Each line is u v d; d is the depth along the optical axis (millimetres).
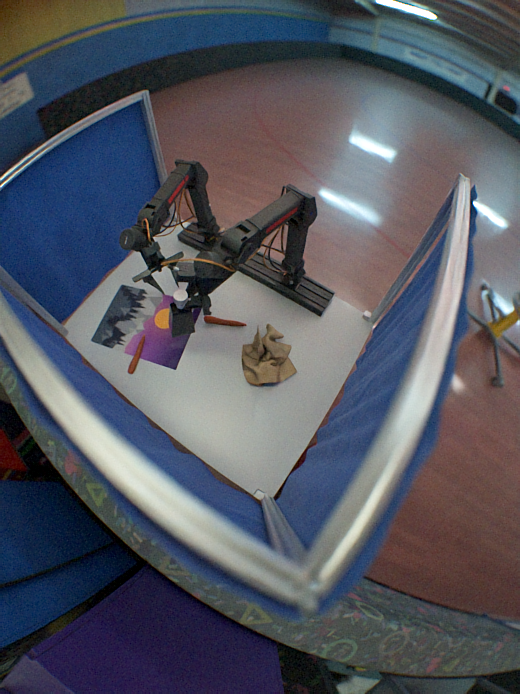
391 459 220
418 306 515
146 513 227
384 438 229
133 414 789
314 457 749
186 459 676
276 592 169
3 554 329
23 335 264
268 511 578
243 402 946
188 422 915
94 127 665
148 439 641
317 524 360
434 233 599
